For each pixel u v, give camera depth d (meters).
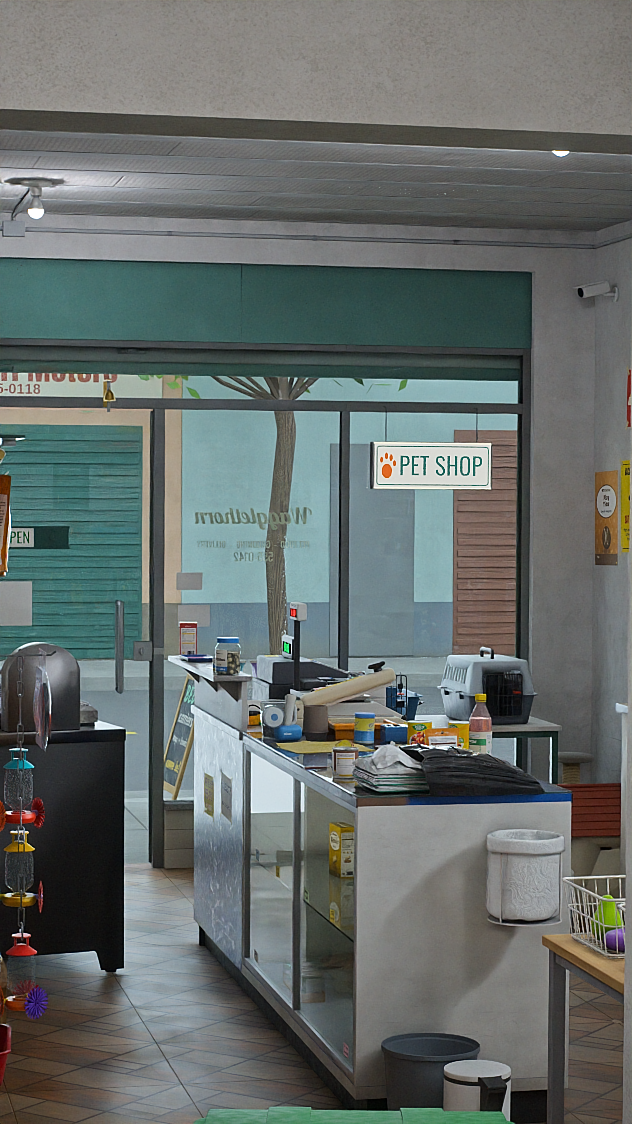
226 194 9.535
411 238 10.607
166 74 2.138
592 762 10.846
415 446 10.613
